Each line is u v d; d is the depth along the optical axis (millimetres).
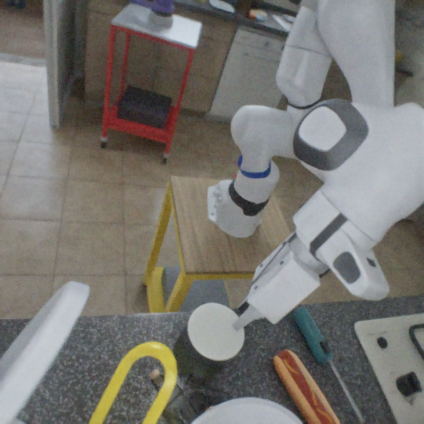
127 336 487
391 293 2010
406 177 288
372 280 297
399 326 648
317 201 342
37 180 1802
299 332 579
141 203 1916
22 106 2223
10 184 1726
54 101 2019
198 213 983
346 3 407
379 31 413
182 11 2050
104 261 1577
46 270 1454
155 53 2230
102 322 490
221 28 2181
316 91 688
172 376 349
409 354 606
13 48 2758
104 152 2136
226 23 2161
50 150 2000
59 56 1993
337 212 320
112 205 1840
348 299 1870
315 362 547
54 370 425
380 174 298
